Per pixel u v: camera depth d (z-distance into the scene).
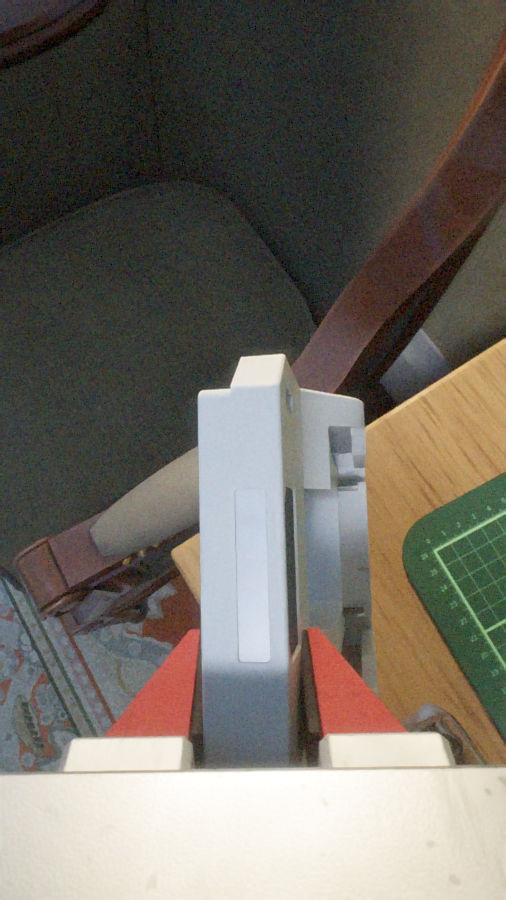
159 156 0.840
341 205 0.624
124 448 0.735
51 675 1.085
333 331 0.509
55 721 1.064
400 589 0.352
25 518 0.724
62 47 0.695
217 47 0.669
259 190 0.794
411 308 0.530
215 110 0.746
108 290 0.786
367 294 0.484
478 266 0.725
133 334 0.766
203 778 0.072
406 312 0.531
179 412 0.743
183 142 0.819
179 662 0.116
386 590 0.352
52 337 0.772
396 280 0.465
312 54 0.561
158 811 0.069
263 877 0.063
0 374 0.766
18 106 0.727
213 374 0.752
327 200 0.651
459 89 0.406
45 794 0.071
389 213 0.523
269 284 0.799
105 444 0.736
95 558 0.485
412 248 0.443
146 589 0.796
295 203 0.729
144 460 0.736
